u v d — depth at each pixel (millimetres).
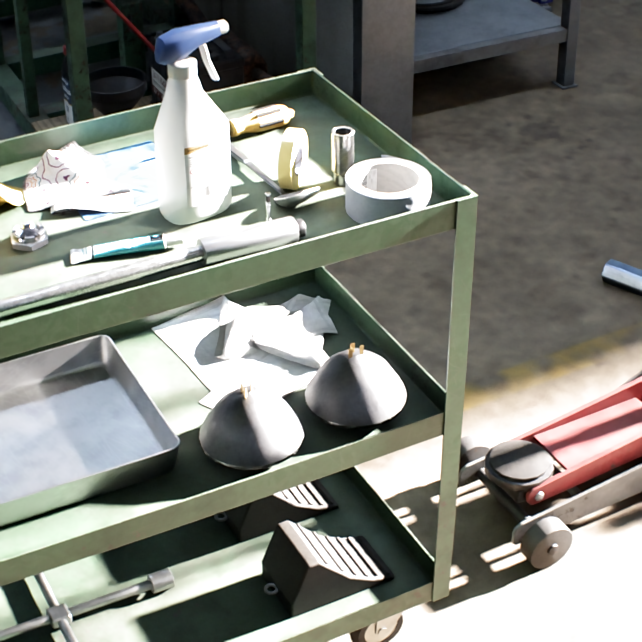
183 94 1628
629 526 2414
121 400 1970
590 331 2925
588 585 2293
